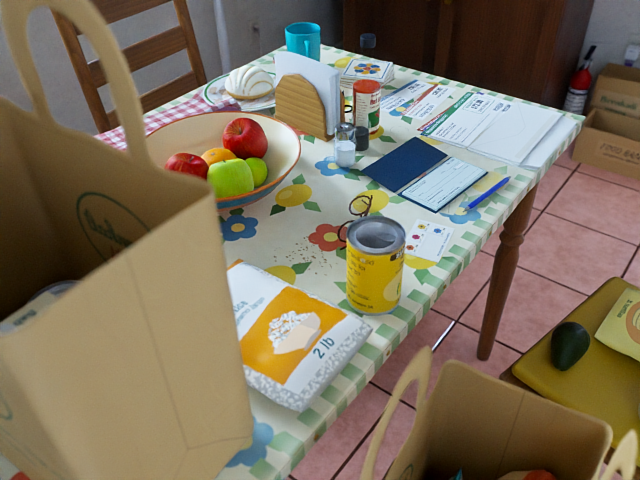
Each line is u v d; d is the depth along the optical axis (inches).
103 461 17.34
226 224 37.02
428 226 36.32
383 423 18.61
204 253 17.85
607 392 39.94
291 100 44.96
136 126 17.94
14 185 24.72
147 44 59.01
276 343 26.83
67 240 26.21
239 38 103.82
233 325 20.77
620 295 46.95
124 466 18.38
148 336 17.16
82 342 15.03
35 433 17.62
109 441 17.30
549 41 87.51
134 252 15.44
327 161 42.48
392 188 39.38
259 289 29.88
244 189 35.36
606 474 20.51
